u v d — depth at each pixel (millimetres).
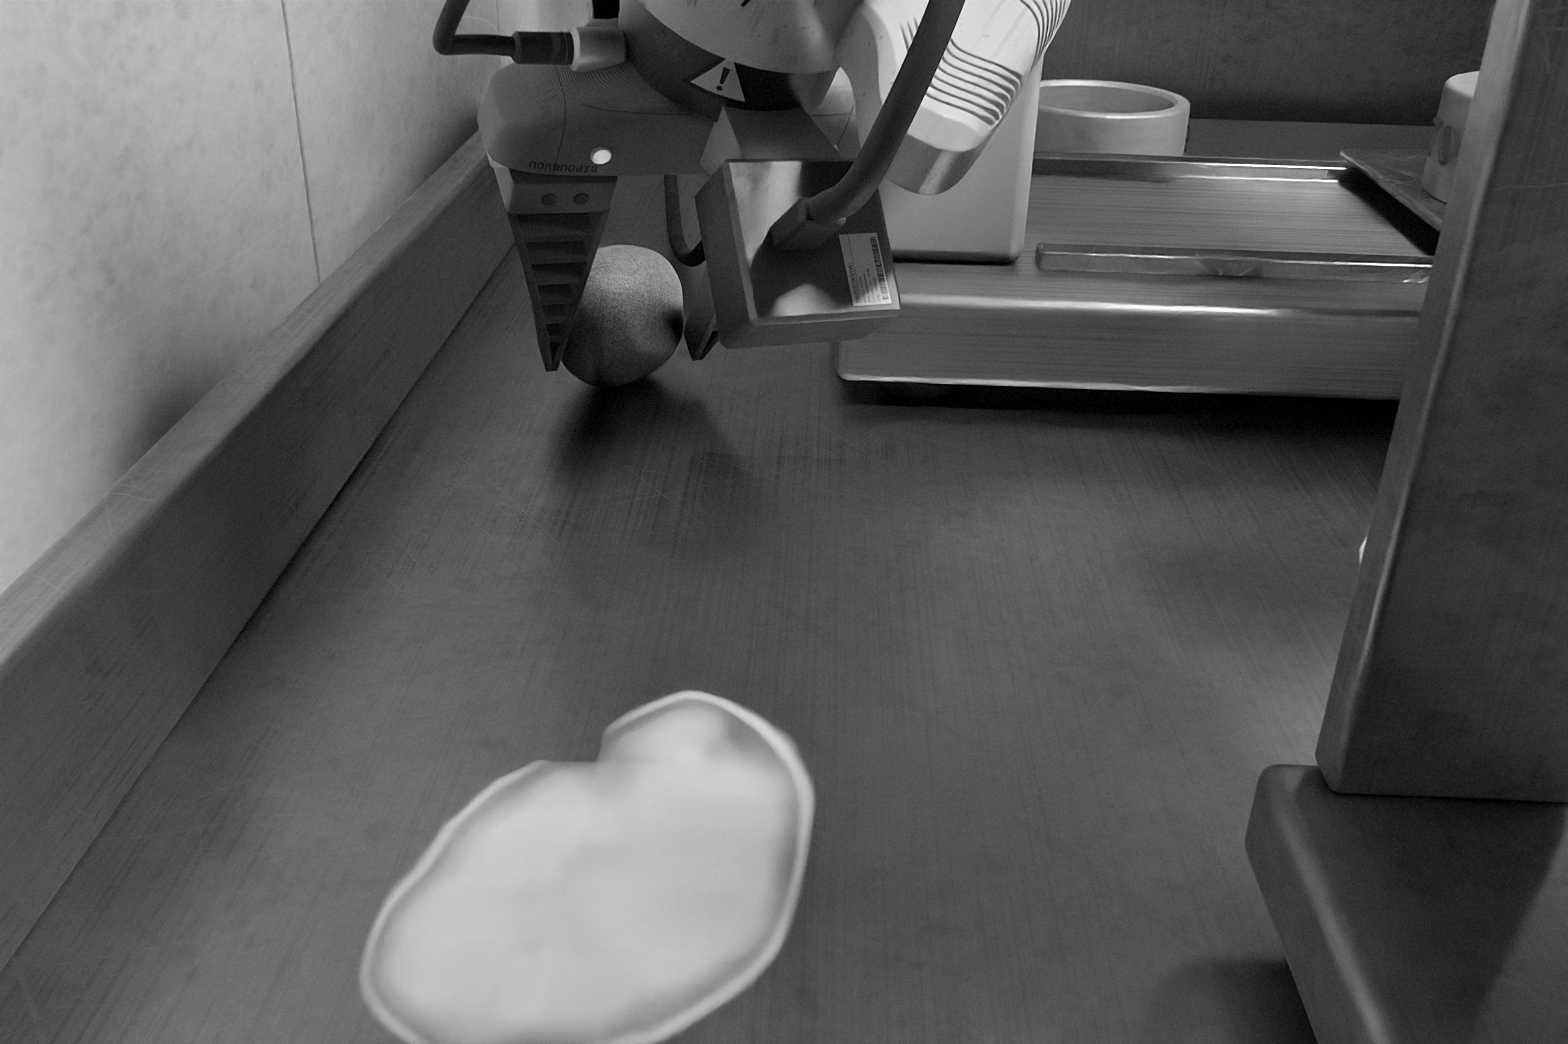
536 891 273
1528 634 241
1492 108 205
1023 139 480
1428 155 559
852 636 359
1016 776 310
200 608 326
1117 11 957
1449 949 225
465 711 326
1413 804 257
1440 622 241
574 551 394
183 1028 243
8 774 250
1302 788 260
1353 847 246
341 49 487
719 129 368
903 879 280
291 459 379
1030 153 484
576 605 368
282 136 438
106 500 306
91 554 285
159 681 307
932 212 492
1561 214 209
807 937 265
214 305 393
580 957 259
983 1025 248
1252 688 342
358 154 509
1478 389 221
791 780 307
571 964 257
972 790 305
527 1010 247
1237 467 453
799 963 259
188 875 276
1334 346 472
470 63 662
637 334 476
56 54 308
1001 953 263
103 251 332
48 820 264
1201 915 273
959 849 288
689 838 288
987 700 335
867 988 255
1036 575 388
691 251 586
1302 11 952
